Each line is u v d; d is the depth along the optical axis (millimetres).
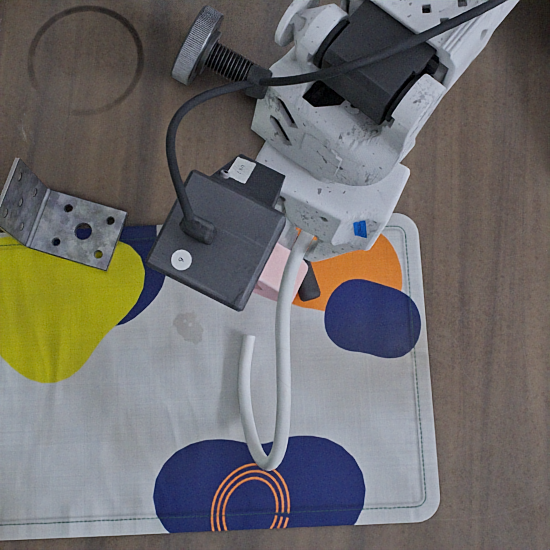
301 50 290
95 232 524
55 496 498
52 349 514
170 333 515
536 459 496
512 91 541
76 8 559
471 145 534
